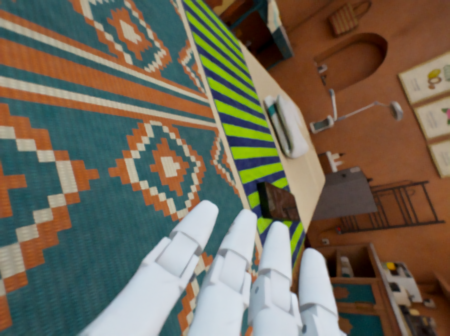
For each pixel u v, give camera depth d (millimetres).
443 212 2047
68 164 119
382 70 2192
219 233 220
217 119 307
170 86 230
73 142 126
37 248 97
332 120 2102
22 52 118
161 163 182
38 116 114
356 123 2374
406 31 2057
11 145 101
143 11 232
